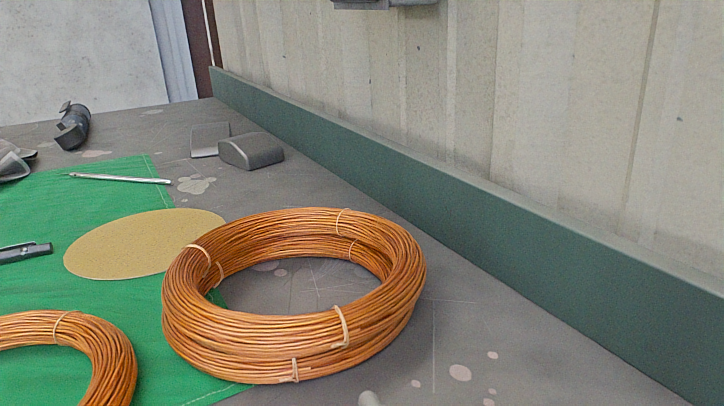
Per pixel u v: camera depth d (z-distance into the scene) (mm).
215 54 1266
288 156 725
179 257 354
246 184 627
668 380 282
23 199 616
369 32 609
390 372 309
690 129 303
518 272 373
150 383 309
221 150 707
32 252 465
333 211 421
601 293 310
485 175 480
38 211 577
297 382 296
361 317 287
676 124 310
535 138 395
